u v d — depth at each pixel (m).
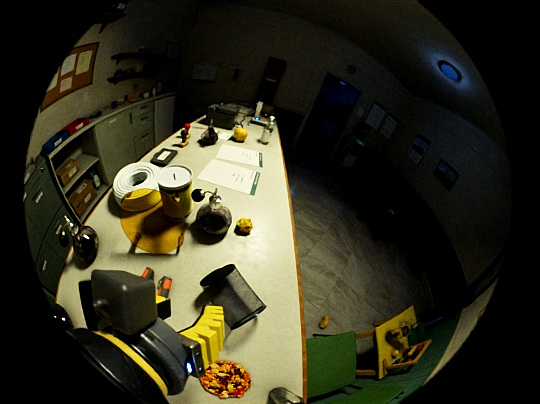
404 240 2.283
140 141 1.487
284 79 2.460
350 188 3.066
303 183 2.524
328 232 1.818
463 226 0.925
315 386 0.262
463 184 1.017
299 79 2.443
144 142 1.588
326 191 2.583
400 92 2.189
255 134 0.959
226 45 1.912
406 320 0.525
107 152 0.921
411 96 2.140
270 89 2.506
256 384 0.115
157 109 1.561
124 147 1.194
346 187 3.024
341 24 1.170
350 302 1.129
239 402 0.069
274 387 0.112
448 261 1.065
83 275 0.111
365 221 2.291
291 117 3.005
